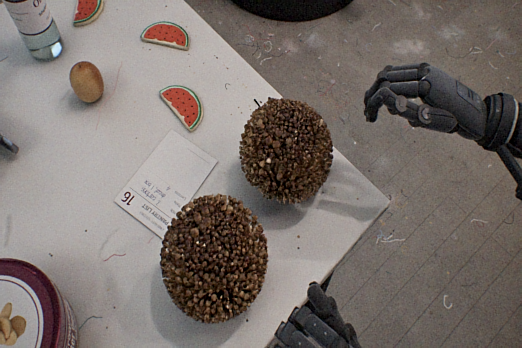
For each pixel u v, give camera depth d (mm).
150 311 637
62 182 735
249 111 810
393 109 562
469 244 1496
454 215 1545
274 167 651
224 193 728
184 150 766
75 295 648
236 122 797
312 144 637
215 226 573
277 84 1817
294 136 632
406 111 560
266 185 633
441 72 585
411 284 1427
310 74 1844
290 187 655
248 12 2016
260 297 648
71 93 823
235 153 766
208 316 550
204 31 905
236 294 569
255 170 667
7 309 562
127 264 670
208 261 547
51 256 675
